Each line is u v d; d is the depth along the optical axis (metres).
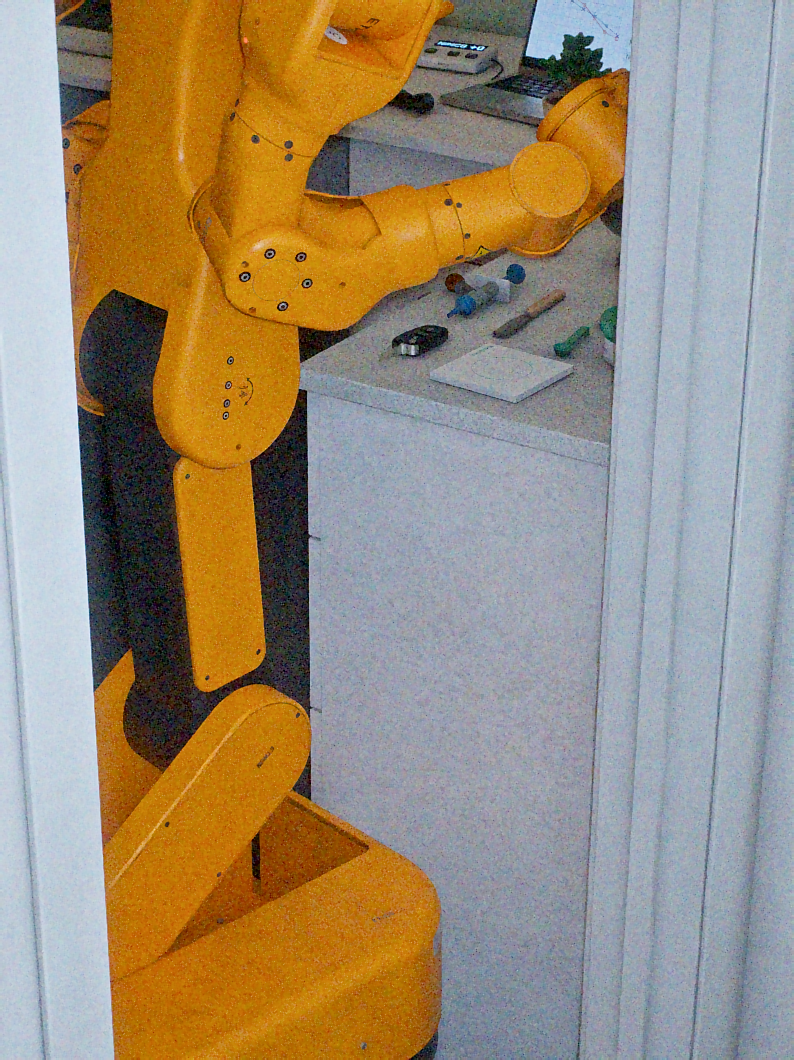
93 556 4.028
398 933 2.389
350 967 2.338
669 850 2.263
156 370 2.141
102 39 4.227
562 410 2.355
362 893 2.453
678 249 1.999
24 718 1.247
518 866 2.557
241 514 2.286
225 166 1.989
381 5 1.910
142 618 2.345
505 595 2.427
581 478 2.319
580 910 2.531
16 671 1.238
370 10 1.909
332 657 2.595
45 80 1.132
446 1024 2.711
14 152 1.125
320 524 2.535
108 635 3.766
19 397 1.174
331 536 2.530
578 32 4.037
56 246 1.170
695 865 2.252
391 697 2.569
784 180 1.980
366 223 2.076
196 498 2.236
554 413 2.348
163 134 2.091
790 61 1.928
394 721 2.579
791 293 2.078
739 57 1.915
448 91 4.053
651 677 2.183
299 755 2.403
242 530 2.294
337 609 2.565
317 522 2.536
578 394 2.395
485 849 2.575
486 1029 2.678
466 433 2.377
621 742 2.247
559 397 2.387
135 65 2.102
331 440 2.480
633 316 2.062
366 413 2.440
